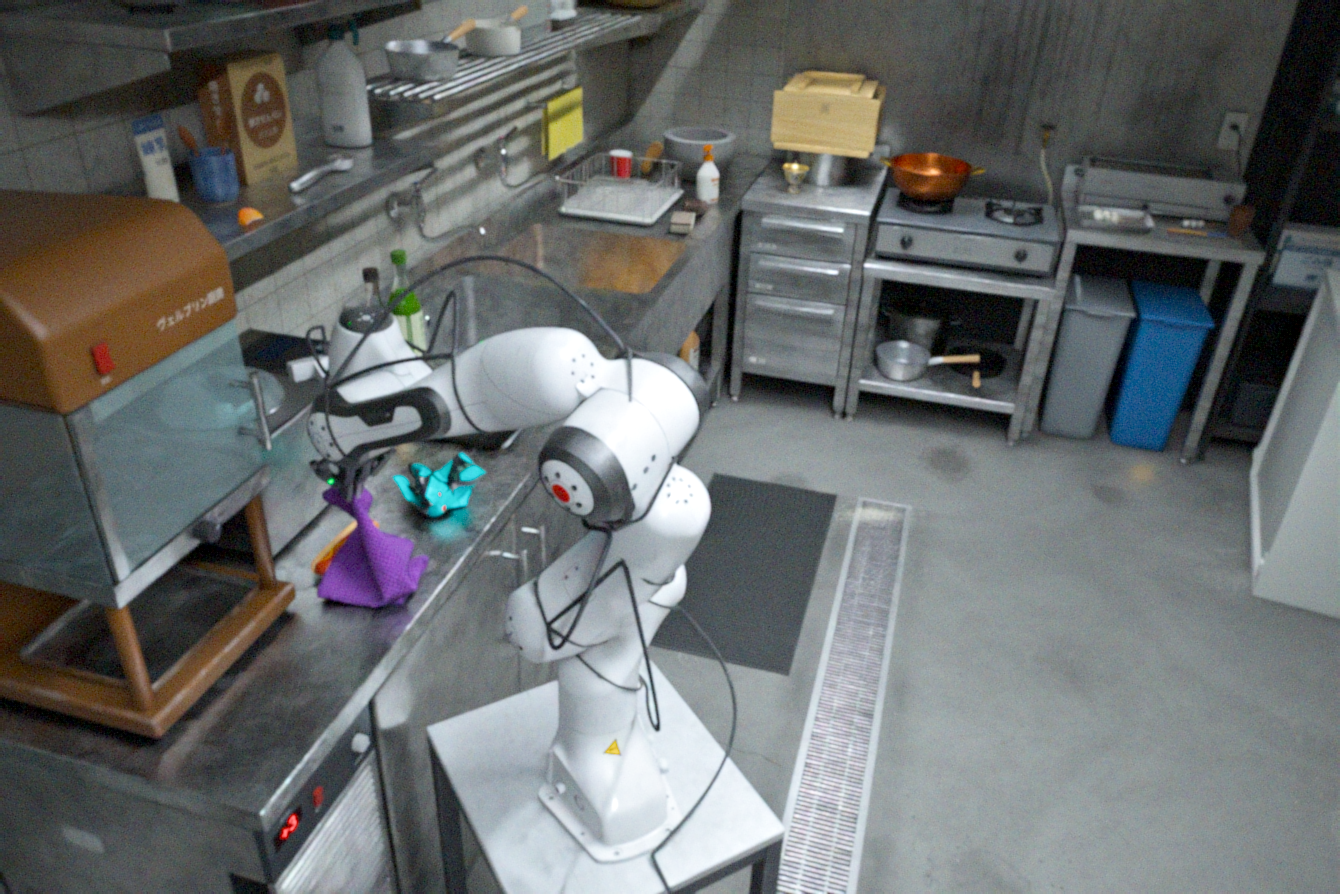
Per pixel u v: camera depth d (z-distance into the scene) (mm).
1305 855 2168
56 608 1414
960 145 3769
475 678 1779
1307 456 2736
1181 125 3539
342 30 1901
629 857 1364
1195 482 3497
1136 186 3428
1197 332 3420
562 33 2886
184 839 1269
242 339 1850
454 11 2580
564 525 2119
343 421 1212
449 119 2650
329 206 1722
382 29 2281
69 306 1039
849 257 3467
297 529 1660
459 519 1737
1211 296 3779
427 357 1147
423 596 1555
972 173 3427
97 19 1357
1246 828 2224
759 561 2995
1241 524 3279
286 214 1618
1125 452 3661
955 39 3605
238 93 1677
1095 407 3652
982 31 3569
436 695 1628
